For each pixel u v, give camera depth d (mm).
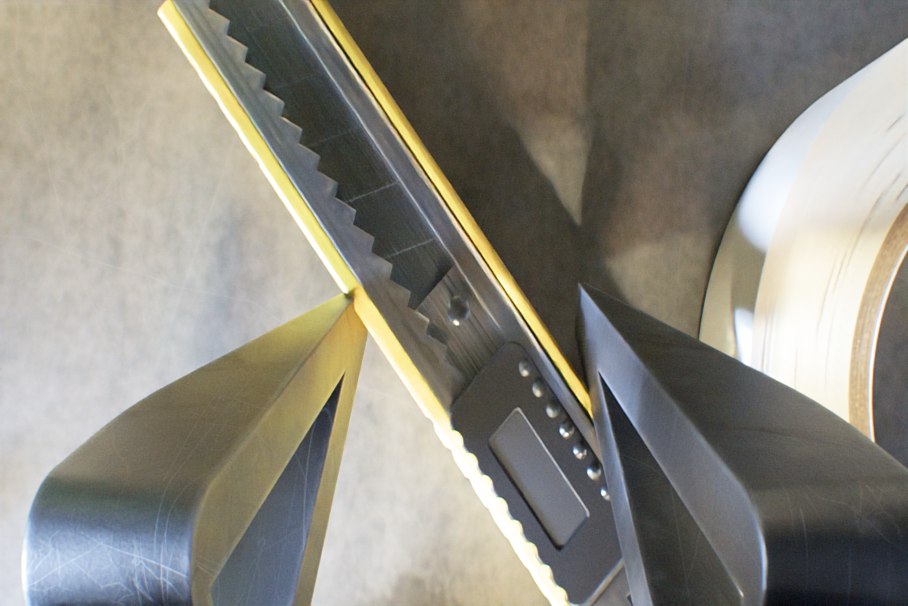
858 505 71
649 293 155
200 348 151
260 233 152
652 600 105
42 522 74
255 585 109
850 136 132
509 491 133
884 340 156
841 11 159
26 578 73
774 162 146
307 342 114
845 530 70
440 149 155
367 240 137
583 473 133
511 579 151
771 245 130
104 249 151
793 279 130
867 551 69
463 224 138
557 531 133
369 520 150
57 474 77
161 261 151
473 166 155
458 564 151
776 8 159
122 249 151
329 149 140
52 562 73
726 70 158
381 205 140
